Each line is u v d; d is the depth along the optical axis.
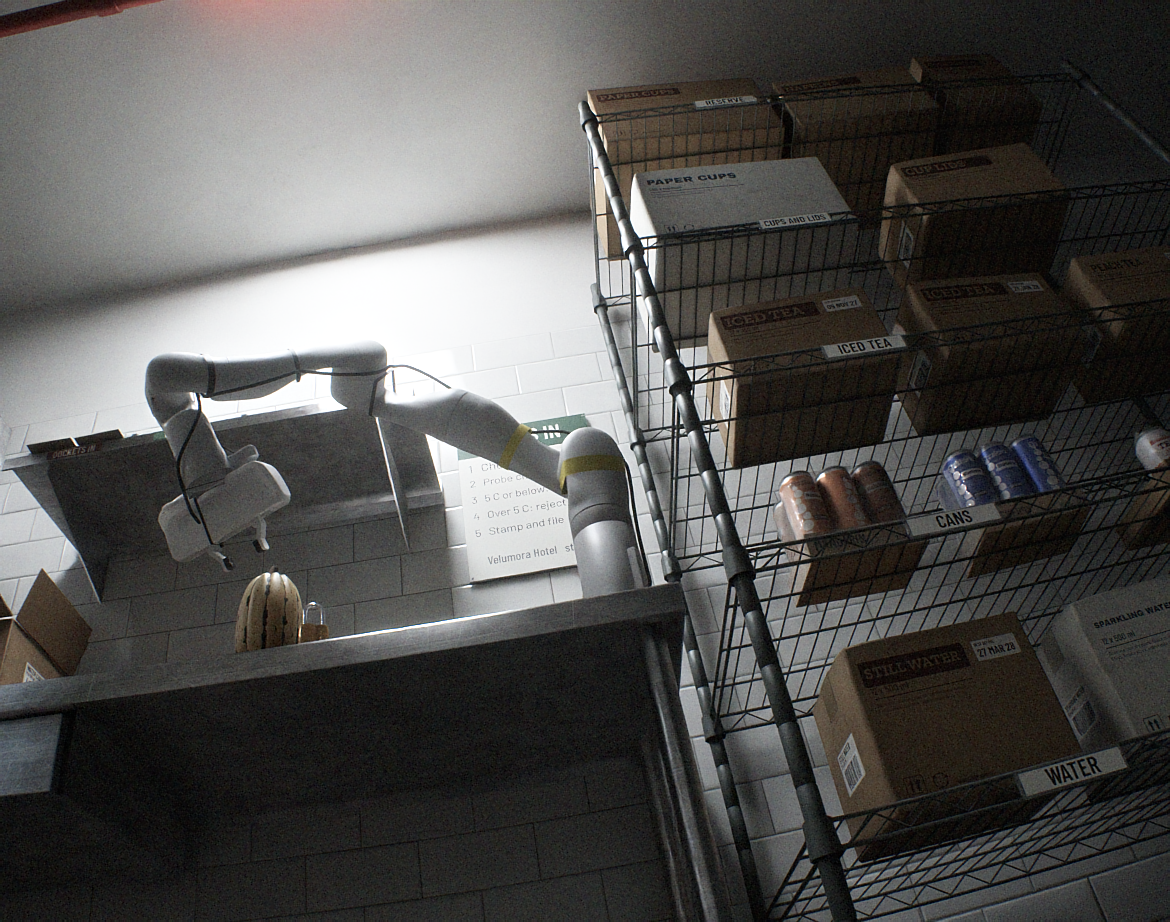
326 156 2.312
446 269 2.449
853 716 1.101
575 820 1.476
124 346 2.347
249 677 1.103
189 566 1.861
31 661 1.369
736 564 1.122
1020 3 2.248
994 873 1.356
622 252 2.179
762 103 1.880
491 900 1.395
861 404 1.505
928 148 2.068
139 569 1.863
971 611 1.674
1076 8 2.275
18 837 1.165
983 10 2.254
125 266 2.446
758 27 2.222
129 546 1.890
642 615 1.131
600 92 2.094
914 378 1.591
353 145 2.303
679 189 1.709
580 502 1.313
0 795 1.024
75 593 1.830
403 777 1.470
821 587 1.256
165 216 2.352
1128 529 1.364
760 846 1.424
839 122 1.982
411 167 2.384
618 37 2.193
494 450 1.414
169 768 1.328
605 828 1.463
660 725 1.084
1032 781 0.918
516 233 2.534
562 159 2.444
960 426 1.599
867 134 2.016
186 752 1.292
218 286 2.484
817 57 2.310
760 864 1.405
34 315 2.478
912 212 1.715
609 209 2.077
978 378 1.496
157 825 1.300
